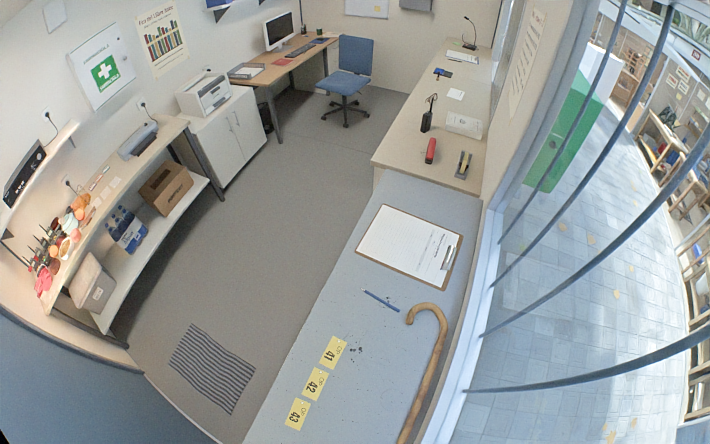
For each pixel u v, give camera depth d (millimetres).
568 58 416
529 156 662
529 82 671
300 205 2239
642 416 863
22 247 668
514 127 781
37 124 667
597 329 1502
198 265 1870
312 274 1873
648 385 1032
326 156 2600
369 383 629
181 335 1516
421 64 2976
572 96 598
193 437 959
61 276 789
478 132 1344
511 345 1534
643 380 1087
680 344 77
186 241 1996
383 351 685
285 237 2051
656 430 672
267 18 2449
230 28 2060
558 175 823
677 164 2095
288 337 1593
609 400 1100
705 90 1460
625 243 1979
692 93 1782
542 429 1115
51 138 823
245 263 1905
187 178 1868
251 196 2296
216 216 2160
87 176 1230
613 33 243
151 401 1008
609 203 2319
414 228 924
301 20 2998
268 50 2453
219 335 1557
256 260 1924
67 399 362
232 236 2043
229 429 1164
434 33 2593
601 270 1821
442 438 469
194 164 2164
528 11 760
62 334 688
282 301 1743
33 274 734
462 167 1151
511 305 1713
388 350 686
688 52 1230
